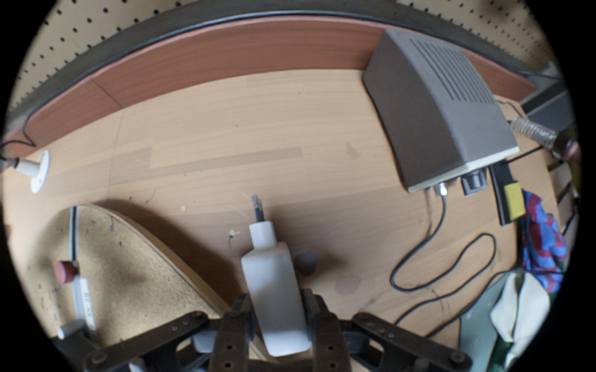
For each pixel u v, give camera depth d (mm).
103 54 129
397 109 149
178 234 149
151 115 186
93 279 87
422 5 121
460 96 102
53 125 141
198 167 168
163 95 195
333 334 53
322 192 166
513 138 96
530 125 115
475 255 147
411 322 128
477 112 99
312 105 192
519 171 187
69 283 80
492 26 114
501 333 95
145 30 131
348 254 150
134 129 180
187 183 163
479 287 134
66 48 81
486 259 145
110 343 71
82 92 128
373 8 153
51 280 76
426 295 136
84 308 76
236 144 176
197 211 156
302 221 158
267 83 200
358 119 190
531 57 131
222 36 141
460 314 122
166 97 194
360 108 194
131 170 164
